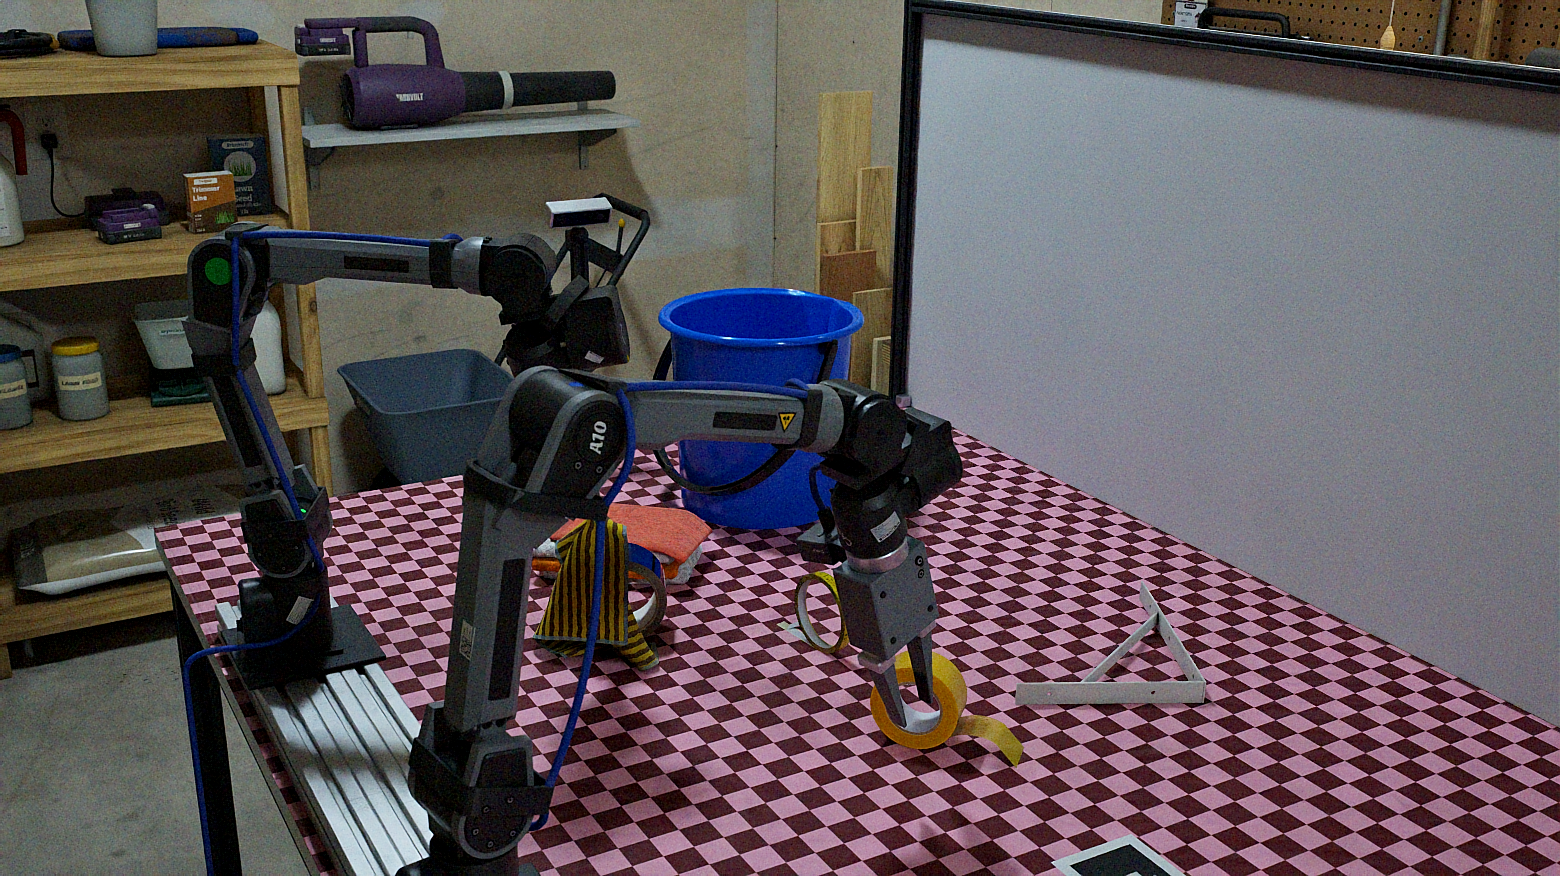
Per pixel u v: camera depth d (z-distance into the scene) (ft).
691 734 5.045
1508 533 5.232
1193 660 5.592
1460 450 5.347
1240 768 4.903
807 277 14.814
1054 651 5.641
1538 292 4.998
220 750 6.850
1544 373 5.024
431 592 6.025
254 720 5.084
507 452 3.615
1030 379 7.368
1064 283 7.042
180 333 11.558
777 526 6.676
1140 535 6.678
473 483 3.478
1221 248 6.170
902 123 7.857
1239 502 6.300
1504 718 5.231
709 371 6.454
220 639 5.598
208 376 4.873
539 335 4.866
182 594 6.048
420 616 5.826
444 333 13.868
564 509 3.454
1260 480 6.181
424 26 12.474
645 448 3.665
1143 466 6.770
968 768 4.877
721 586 6.120
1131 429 6.800
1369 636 5.797
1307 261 5.802
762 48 14.622
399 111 12.397
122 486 12.843
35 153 11.759
